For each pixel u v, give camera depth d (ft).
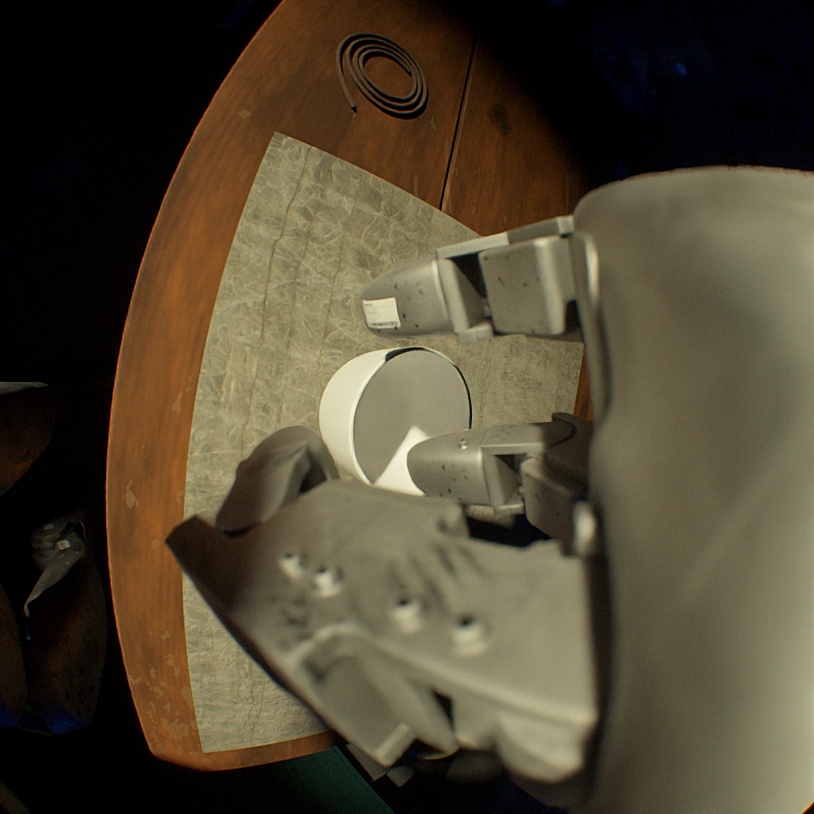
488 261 0.267
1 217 1.383
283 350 0.550
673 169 2.194
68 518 1.448
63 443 2.062
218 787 2.246
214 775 2.402
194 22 1.809
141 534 0.446
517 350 0.880
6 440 0.599
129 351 0.415
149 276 0.415
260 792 2.392
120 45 1.481
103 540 2.300
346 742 0.743
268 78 0.439
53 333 1.918
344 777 2.962
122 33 1.424
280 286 0.531
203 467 0.496
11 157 1.259
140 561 0.446
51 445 1.994
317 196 0.538
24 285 1.680
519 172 0.826
